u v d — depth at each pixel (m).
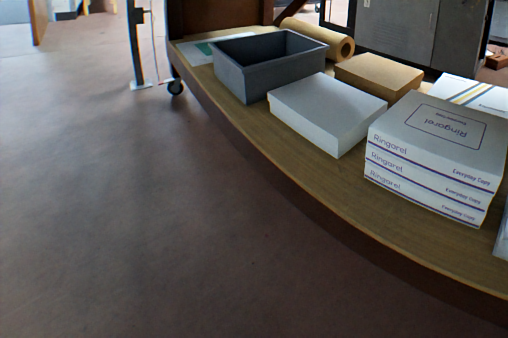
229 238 0.480
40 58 0.850
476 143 0.436
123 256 0.292
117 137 0.659
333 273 0.456
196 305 0.270
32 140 0.413
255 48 0.985
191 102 1.089
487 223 0.374
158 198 0.508
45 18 1.216
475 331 0.302
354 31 2.408
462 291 0.260
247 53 0.951
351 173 0.503
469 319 0.334
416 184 0.425
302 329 0.292
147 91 1.040
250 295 0.340
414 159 0.424
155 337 0.176
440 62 1.848
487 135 0.463
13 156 0.322
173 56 0.986
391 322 0.334
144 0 2.947
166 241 0.389
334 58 1.124
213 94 0.702
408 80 0.900
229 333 0.240
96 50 1.232
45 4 1.255
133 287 0.242
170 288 0.280
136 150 0.649
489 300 0.234
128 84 1.029
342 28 2.487
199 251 0.405
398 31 2.019
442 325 0.325
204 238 0.449
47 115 0.547
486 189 0.352
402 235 0.350
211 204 0.574
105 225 0.337
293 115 0.614
